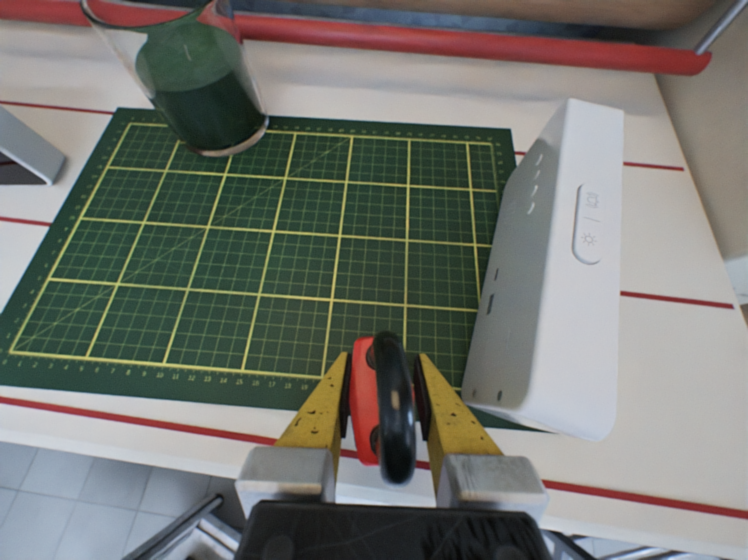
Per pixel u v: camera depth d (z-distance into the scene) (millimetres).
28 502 864
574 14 238
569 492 149
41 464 901
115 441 158
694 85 238
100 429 161
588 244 113
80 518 850
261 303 185
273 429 161
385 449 63
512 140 238
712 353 176
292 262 196
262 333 178
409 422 63
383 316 182
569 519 145
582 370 97
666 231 208
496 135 240
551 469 153
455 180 222
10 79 271
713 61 226
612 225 118
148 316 182
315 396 103
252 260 197
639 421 162
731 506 147
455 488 70
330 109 255
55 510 857
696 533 143
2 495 871
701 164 225
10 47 289
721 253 205
